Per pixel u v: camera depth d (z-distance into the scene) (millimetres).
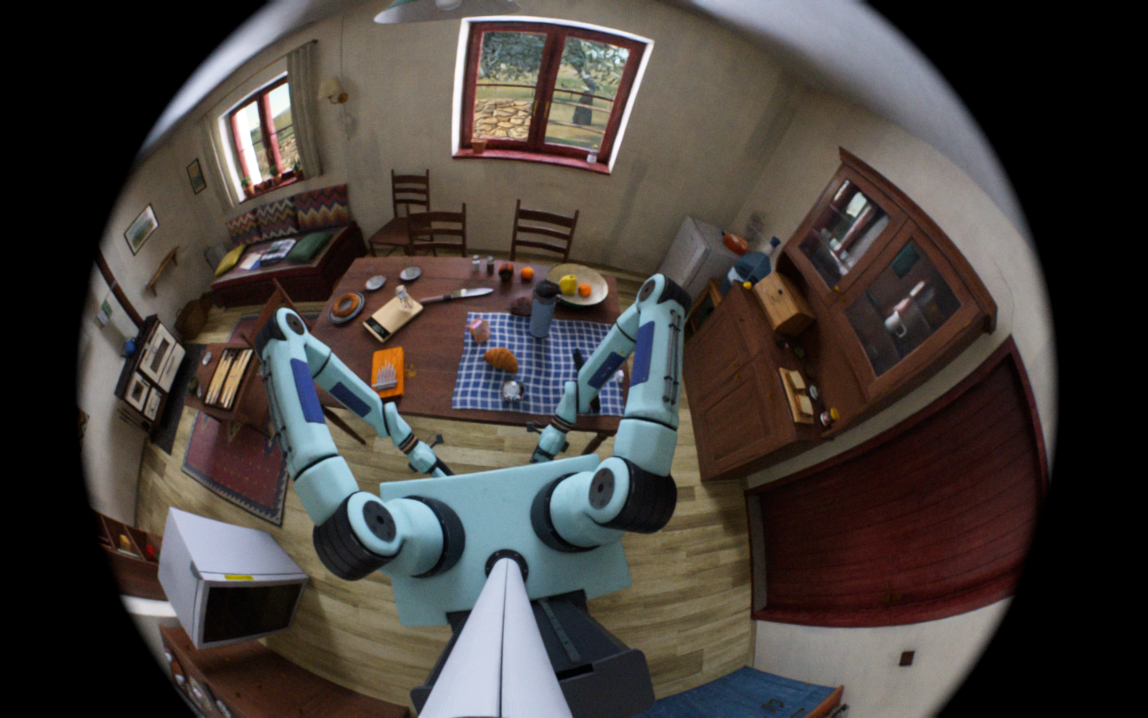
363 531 291
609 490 404
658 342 494
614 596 1352
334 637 854
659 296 530
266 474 1161
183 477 768
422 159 1535
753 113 1089
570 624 336
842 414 1064
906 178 394
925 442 595
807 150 1011
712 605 1375
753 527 1679
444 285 1187
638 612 1318
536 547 536
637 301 591
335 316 968
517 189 1883
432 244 1515
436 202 1905
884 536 717
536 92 1283
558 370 1083
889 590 523
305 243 1492
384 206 1831
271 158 1017
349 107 940
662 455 421
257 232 1441
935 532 402
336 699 533
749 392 1427
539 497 560
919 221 356
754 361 1391
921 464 599
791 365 1269
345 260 1886
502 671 63
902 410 698
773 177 1421
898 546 605
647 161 1640
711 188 1761
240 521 933
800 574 1210
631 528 402
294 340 359
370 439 1493
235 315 1574
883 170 520
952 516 327
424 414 908
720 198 1826
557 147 1710
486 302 1179
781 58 539
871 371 753
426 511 458
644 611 1325
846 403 1043
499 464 1605
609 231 2246
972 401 316
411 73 879
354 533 282
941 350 390
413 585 442
